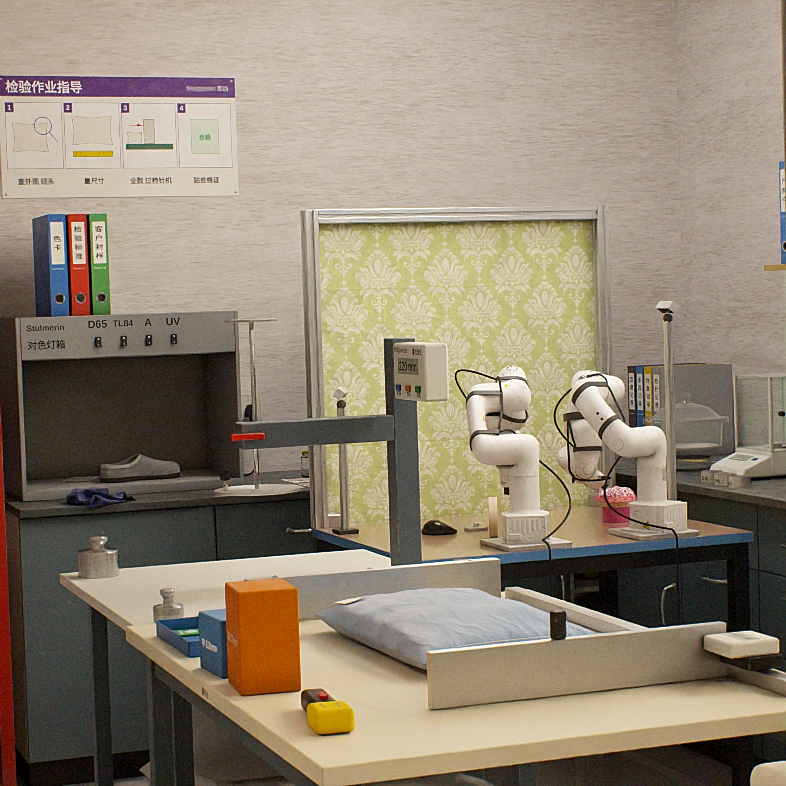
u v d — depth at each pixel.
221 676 3.170
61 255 5.786
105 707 4.617
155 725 3.677
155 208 6.302
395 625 3.281
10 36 6.116
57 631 5.563
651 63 6.922
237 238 6.403
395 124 6.586
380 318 5.581
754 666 2.961
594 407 5.072
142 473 5.959
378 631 3.310
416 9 6.597
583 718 2.791
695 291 6.906
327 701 2.804
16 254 6.148
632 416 6.684
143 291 6.298
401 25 6.580
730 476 5.459
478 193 6.703
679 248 6.990
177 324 5.851
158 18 6.282
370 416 4.375
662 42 6.935
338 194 6.522
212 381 6.203
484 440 4.935
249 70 6.397
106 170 6.237
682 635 3.017
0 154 6.118
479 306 5.696
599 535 5.137
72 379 6.151
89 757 5.670
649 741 2.720
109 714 4.621
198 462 6.307
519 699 2.922
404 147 6.600
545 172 6.791
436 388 4.178
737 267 6.619
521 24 6.737
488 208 5.652
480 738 2.686
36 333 5.701
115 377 6.199
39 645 5.546
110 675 5.623
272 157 6.436
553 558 4.895
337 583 3.744
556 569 4.910
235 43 6.376
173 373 6.266
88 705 5.603
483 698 2.900
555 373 5.796
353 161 6.537
